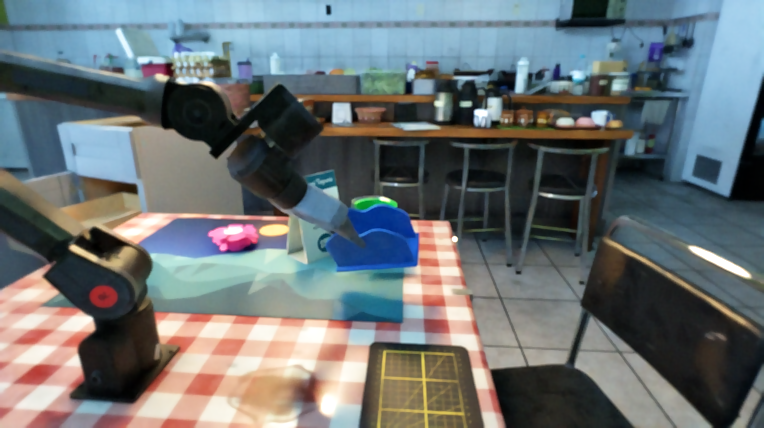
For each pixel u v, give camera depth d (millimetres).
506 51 4619
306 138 472
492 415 453
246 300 675
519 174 2819
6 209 418
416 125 2476
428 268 788
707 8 3857
